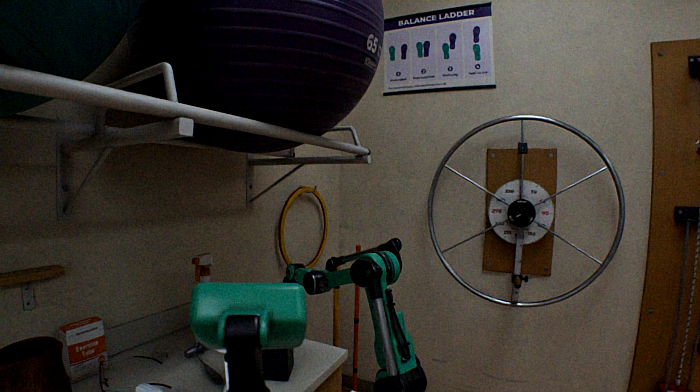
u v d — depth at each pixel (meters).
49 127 0.503
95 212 0.751
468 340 1.645
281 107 0.638
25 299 0.601
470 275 1.640
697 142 1.044
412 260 1.785
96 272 0.753
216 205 1.134
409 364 0.505
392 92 1.797
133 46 0.603
